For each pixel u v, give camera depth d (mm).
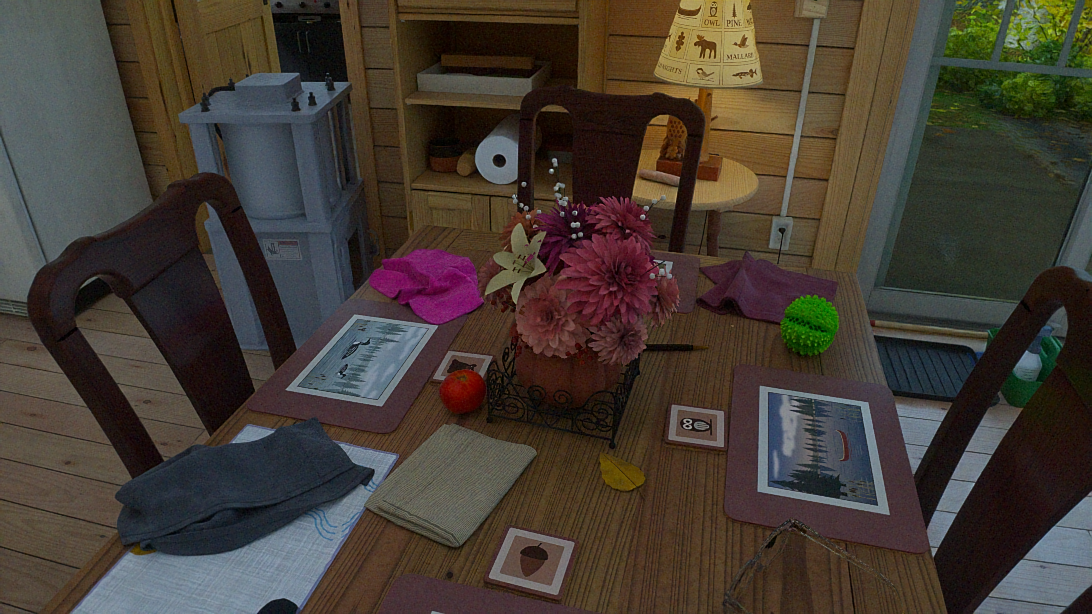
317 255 2278
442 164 2266
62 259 807
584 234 846
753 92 2295
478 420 958
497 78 2077
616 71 2359
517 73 2217
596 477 863
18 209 2335
